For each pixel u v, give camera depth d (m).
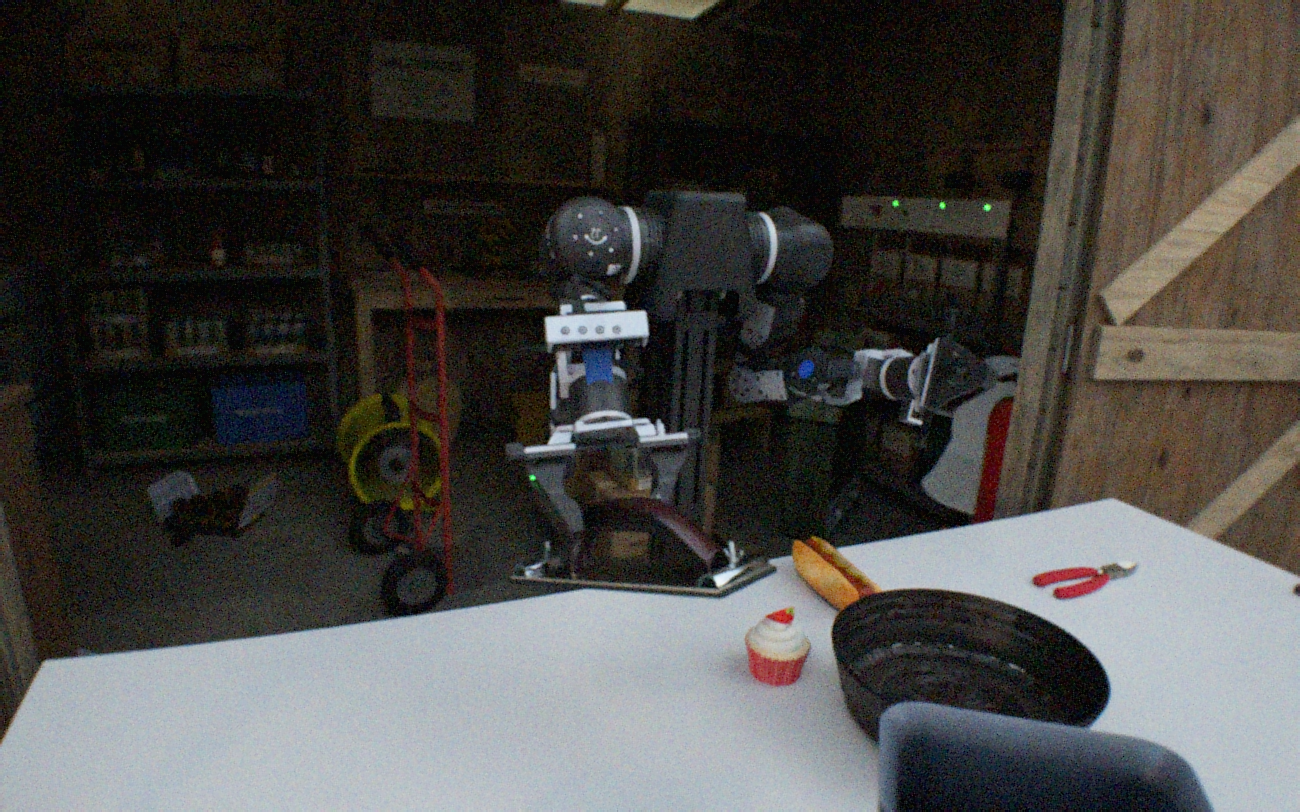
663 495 0.635
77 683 0.686
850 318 4.159
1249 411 1.468
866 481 3.491
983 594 0.965
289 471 3.291
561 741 0.670
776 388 1.095
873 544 1.104
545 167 3.920
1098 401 1.383
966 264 2.922
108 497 2.887
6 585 0.846
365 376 3.277
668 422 1.028
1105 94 1.265
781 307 1.070
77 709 0.649
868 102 3.892
